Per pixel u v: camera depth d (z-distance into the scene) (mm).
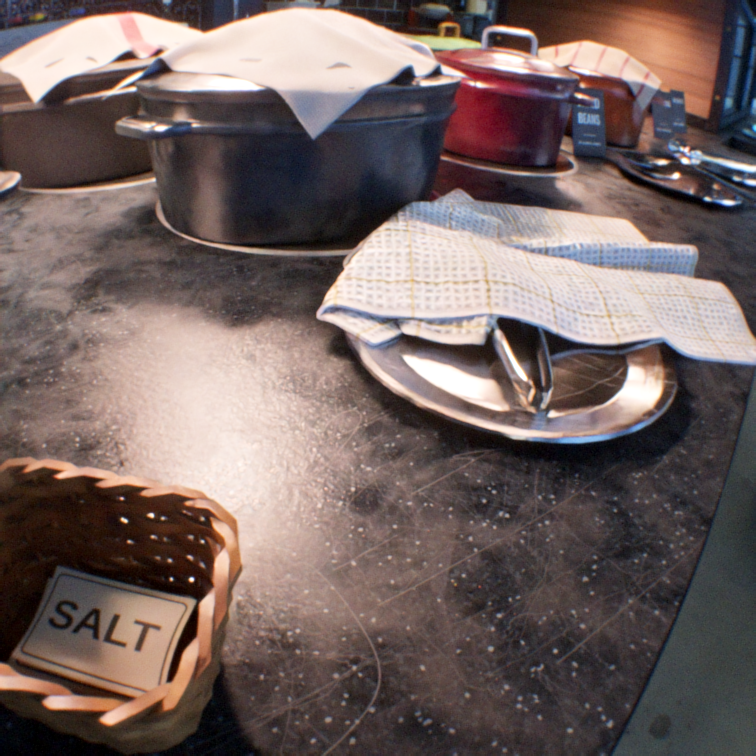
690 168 1039
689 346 430
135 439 311
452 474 307
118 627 193
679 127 1453
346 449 318
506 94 765
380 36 572
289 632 225
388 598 242
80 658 181
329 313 401
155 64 475
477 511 287
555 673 213
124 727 141
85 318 411
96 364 365
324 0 3179
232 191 486
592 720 194
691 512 288
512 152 819
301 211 508
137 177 693
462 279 417
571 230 621
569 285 454
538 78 749
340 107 442
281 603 236
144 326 407
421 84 494
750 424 1882
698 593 1287
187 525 205
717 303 475
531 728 192
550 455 323
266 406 344
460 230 555
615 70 1025
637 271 532
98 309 423
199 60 479
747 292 545
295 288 465
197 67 464
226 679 204
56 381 347
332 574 251
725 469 318
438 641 225
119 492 203
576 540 272
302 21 502
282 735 187
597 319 432
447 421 343
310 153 475
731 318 468
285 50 471
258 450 313
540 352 397
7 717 173
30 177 646
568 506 291
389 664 216
